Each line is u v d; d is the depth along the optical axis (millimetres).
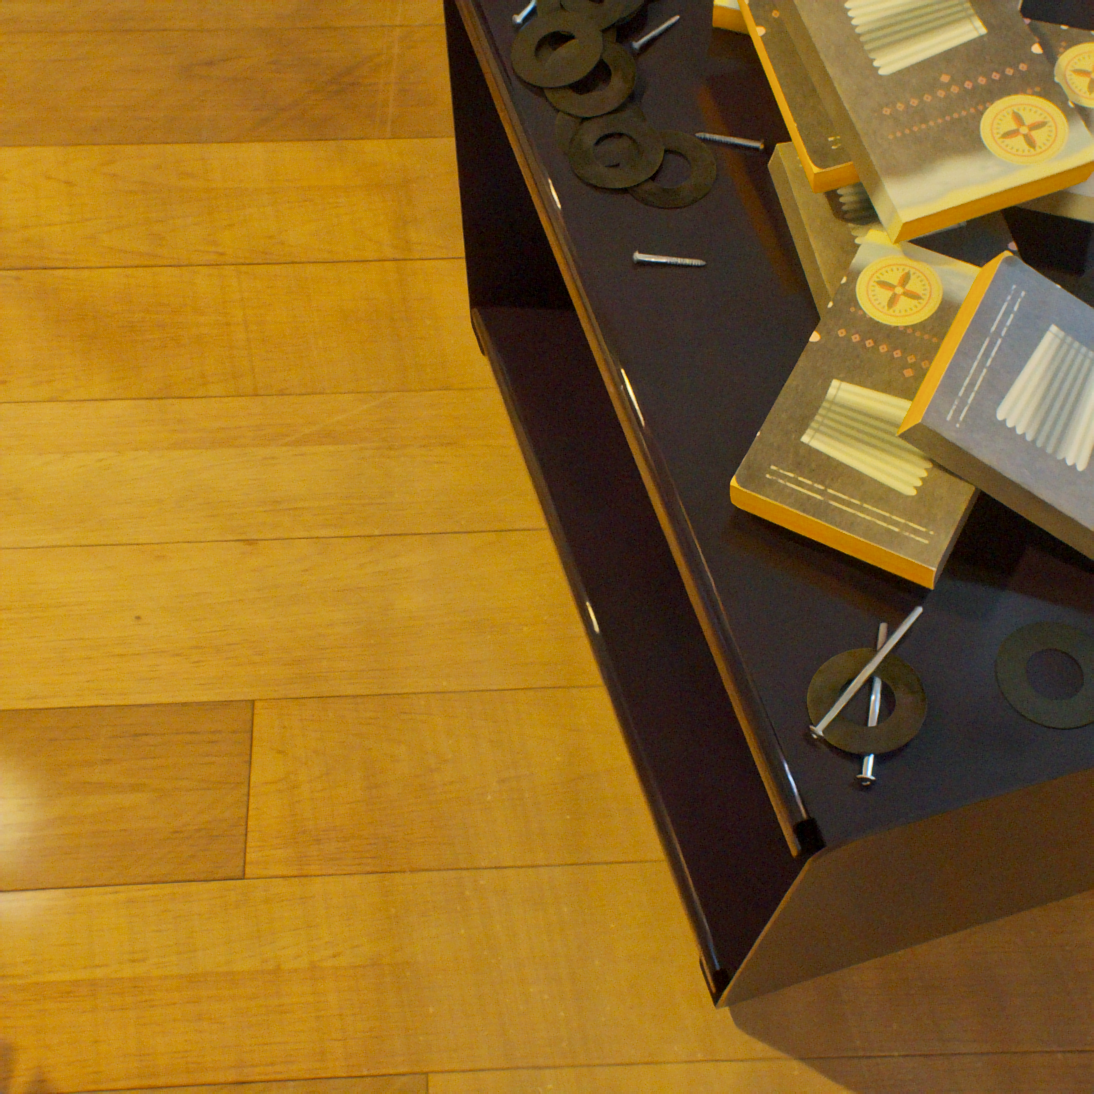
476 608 1279
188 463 1342
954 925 1084
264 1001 1135
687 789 1146
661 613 1211
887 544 744
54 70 1546
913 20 834
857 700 747
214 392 1377
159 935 1157
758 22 862
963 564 781
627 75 918
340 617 1275
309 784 1209
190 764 1217
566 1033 1124
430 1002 1134
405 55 1558
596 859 1182
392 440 1353
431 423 1361
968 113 810
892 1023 1128
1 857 1184
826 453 768
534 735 1228
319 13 1583
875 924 954
